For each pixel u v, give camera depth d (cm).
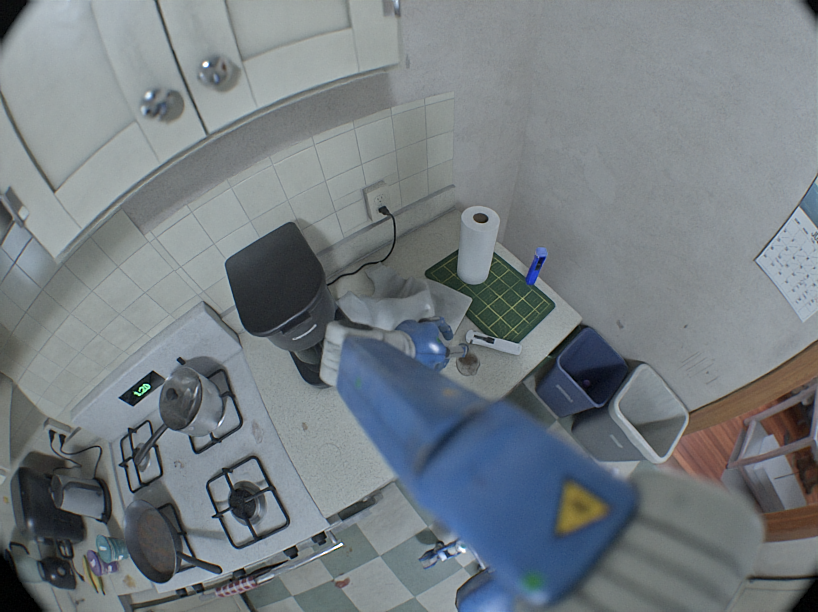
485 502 10.2
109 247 41.0
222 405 66.9
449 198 103.5
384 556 111.7
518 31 65.0
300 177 65.5
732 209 48.9
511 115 92.8
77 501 33.1
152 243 49.2
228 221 60.4
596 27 52.2
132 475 55.6
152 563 37.0
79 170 14.2
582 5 49.6
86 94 10.6
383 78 58.8
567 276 129.8
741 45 20.4
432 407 15.1
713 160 47.8
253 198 61.0
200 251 59.9
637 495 7.9
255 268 54.3
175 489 56.0
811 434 41.3
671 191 65.7
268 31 19.4
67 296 36.5
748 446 95.8
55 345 37.2
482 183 112.3
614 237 95.6
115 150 16.4
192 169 46.6
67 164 12.9
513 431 12.2
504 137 99.6
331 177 71.2
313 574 104.0
